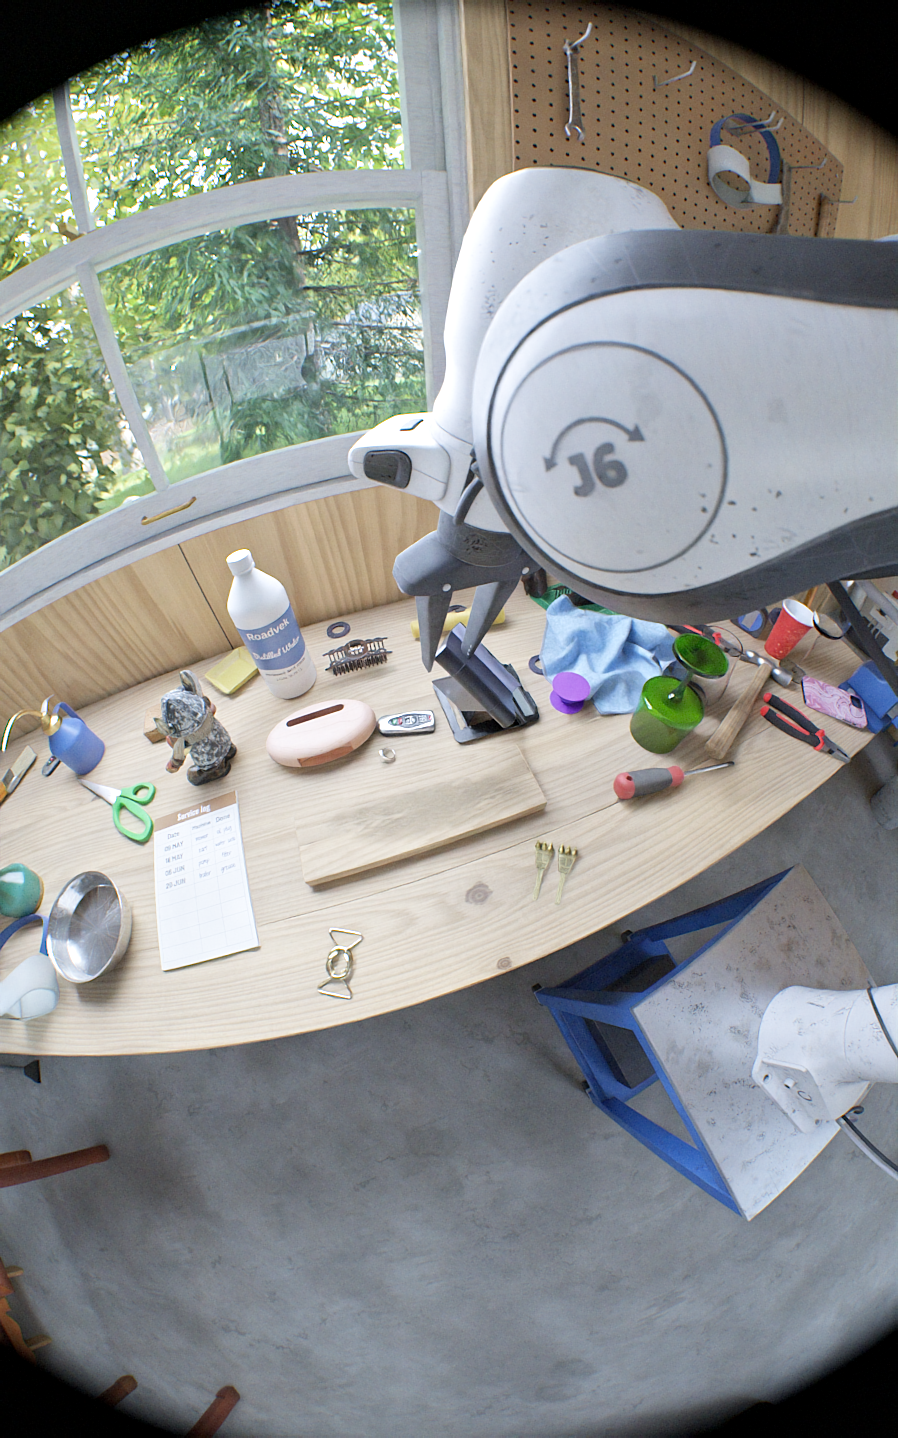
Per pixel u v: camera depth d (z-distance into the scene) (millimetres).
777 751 486
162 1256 396
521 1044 942
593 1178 655
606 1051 711
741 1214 183
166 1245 432
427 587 246
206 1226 519
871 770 1362
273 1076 882
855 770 1376
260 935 380
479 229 75
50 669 532
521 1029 970
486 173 185
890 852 1098
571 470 64
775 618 664
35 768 530
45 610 453
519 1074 887
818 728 482
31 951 335
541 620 676
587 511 69
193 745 448
